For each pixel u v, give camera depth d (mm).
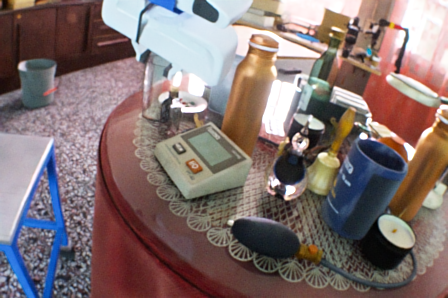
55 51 2317
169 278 357
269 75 489
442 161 434
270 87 504
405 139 3018
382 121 3037
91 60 2824
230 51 346
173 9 304
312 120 700
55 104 2065
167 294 382
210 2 272
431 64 2548
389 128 3070
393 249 367
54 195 869
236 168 461
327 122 824
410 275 377
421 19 2421
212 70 358
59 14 2157
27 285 550
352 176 408
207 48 327
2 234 471
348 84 3248
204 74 373
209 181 441
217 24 290
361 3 2806
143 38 373
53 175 828
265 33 471
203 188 442
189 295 342
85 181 1468
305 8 3206
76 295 929
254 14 2487
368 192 391
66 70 2579
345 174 423
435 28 2339
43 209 1223
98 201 470
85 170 1540
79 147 1698
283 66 1403
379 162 456
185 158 475
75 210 1284
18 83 2120
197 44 344
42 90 1922
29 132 1687
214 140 508
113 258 457
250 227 364
